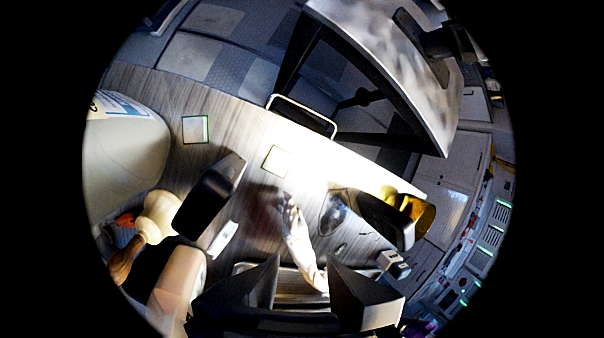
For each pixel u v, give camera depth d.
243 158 0.192
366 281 0.064
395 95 0.229
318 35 0.193
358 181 0.246
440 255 0.925
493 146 0.757
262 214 0.217
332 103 0.910
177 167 0.170
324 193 0.234
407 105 0.231
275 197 0.215
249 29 0.862
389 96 0.243
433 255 0.990
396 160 1.481
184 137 0.162
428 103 0.222
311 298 0.286
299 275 0.263
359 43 0.167
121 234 0.154
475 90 0.598
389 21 0.166
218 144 0.179
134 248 0.091
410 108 0.234
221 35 0.820
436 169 1.297
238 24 0.827
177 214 0.085
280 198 0.218
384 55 0.179
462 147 1.043
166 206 0.159
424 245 1.125
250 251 0.227
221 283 0.057
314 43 0.517
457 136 1.114
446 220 1.018
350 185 0.244
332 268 0.093
